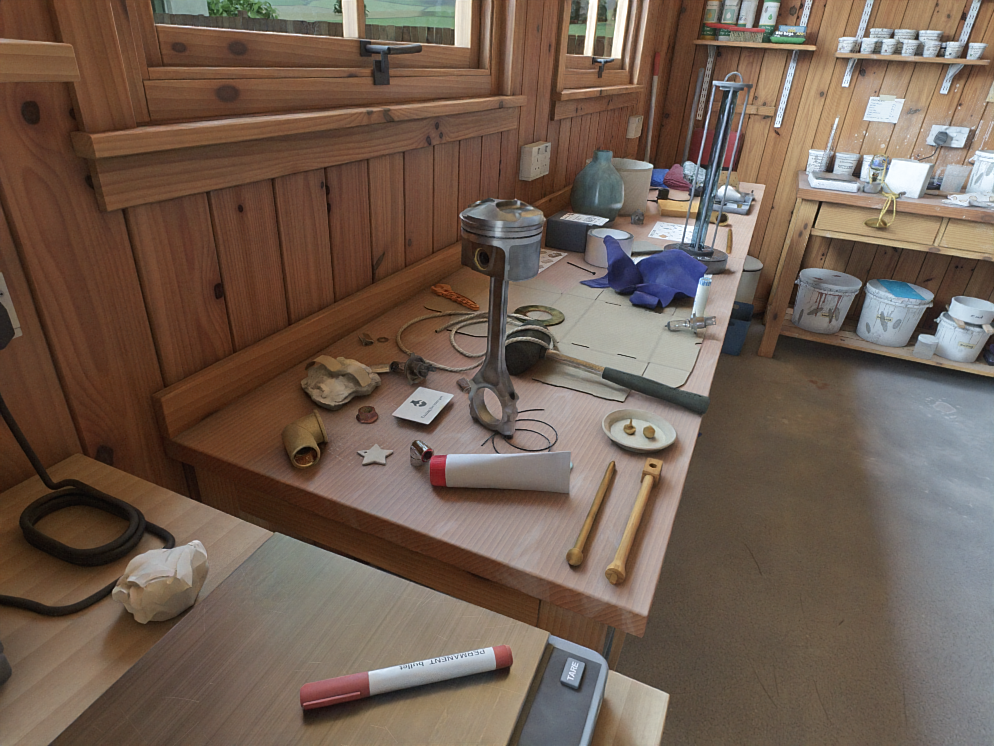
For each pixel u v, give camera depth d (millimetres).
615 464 754
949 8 2716
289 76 848
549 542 636
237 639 422
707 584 1735
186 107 709
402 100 1102
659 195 2169
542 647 430
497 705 390
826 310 3047
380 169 1057
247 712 377
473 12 1318
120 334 680
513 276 676
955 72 2737
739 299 3354
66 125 577
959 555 1901
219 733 364
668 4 2839
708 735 1344
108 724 365
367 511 662
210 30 747
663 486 731
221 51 768
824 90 3025
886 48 2727
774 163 3244
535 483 699
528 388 926
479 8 1337
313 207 923
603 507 691
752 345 3249
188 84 705
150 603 453
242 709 378
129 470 733
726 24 2923
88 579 509
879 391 2860
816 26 2932
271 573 475
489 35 1356
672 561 1807
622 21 2427
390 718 379
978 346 2850
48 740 393
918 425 2600
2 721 402
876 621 1652
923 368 3116
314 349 979
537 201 1827
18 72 370
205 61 751
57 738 356
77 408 654
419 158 1166
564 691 408
